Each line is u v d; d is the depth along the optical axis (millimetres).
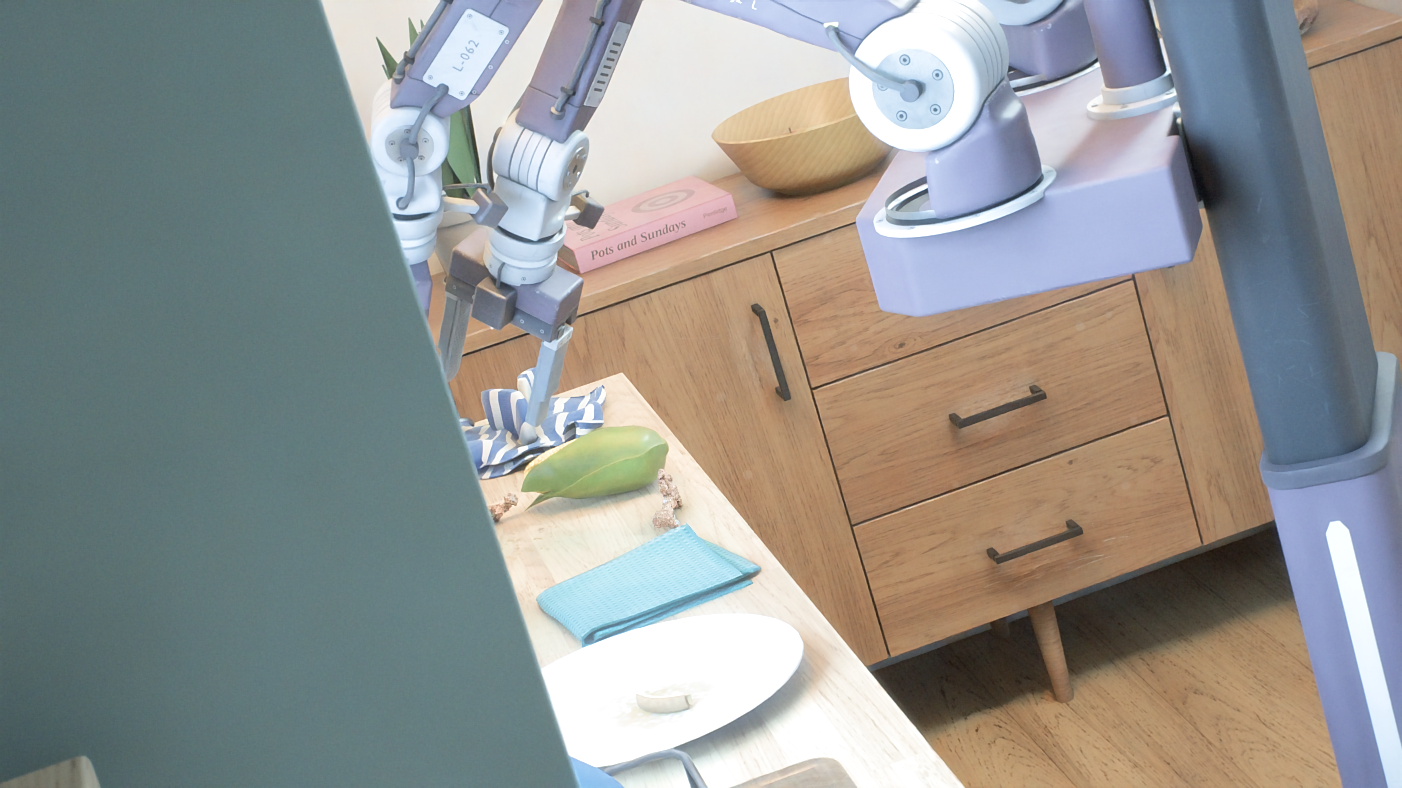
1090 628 4762
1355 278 2711
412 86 2567
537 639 2686
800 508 4331
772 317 4258
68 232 688
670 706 2429
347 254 703
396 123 2578
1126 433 4408
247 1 685
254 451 708
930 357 4320
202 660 717
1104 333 4366
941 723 4589
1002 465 4379
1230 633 4599
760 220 4300
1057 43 2763
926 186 2553
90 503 703
